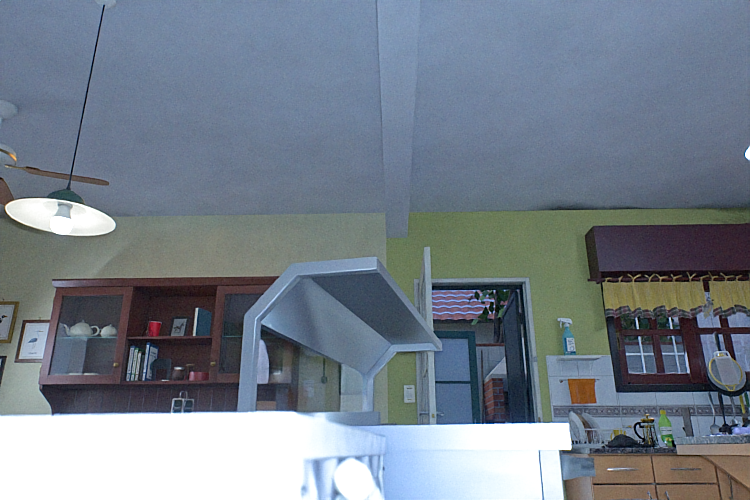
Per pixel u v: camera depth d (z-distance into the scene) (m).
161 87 2.864
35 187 3.938
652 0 2.325
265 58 2.657
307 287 1.487
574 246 4.254
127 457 0.377
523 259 4.231
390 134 2.899
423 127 3.230
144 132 3.267
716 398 3.859
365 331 2.039
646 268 3.974
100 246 4.355
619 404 3.864
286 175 3.785
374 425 1.185
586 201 4.204
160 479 0.370
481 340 9.629
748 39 2.549
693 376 3.925
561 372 3.940
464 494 1.114
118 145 3.404
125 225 4.408
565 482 3.700
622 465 3.228
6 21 2.421
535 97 2.961
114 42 2.548
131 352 3.836
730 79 2.824
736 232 4.044
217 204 4.223
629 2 2.335
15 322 4.174
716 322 9.350
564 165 3.670
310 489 0.441
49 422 0.391
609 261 3.998
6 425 0.393
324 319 1.700
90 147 3.425
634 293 3.973
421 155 3.537
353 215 4.385
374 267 1.299
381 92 2.559
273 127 3.223
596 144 3.420
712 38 2.542
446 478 1.131
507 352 4.989
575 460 1.098
